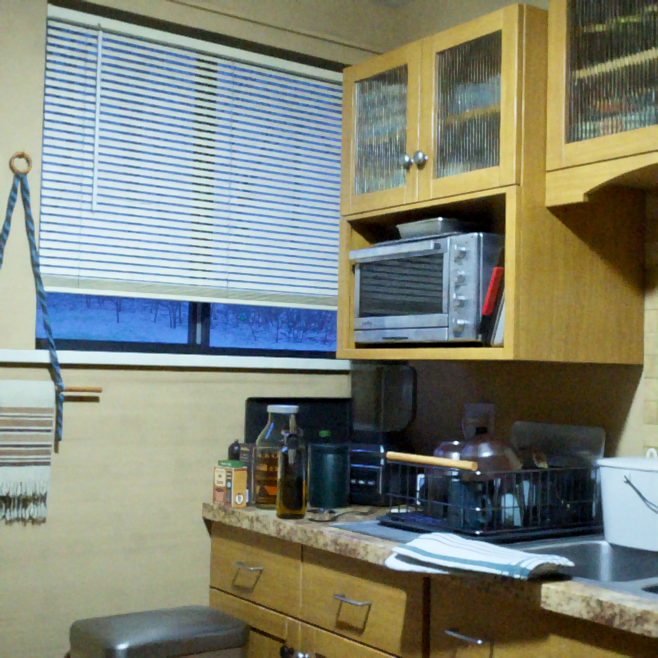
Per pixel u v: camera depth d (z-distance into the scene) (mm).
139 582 2701
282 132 2987
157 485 2737
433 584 2073
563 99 2203
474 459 2270
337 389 3089
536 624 1846
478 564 1880
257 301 2913
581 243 2302
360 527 2395
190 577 2788
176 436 2773
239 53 2895
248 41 2923
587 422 2556
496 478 2216
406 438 3119
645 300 2422
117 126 2686
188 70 2808
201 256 2827
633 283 2405
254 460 2774
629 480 2191
